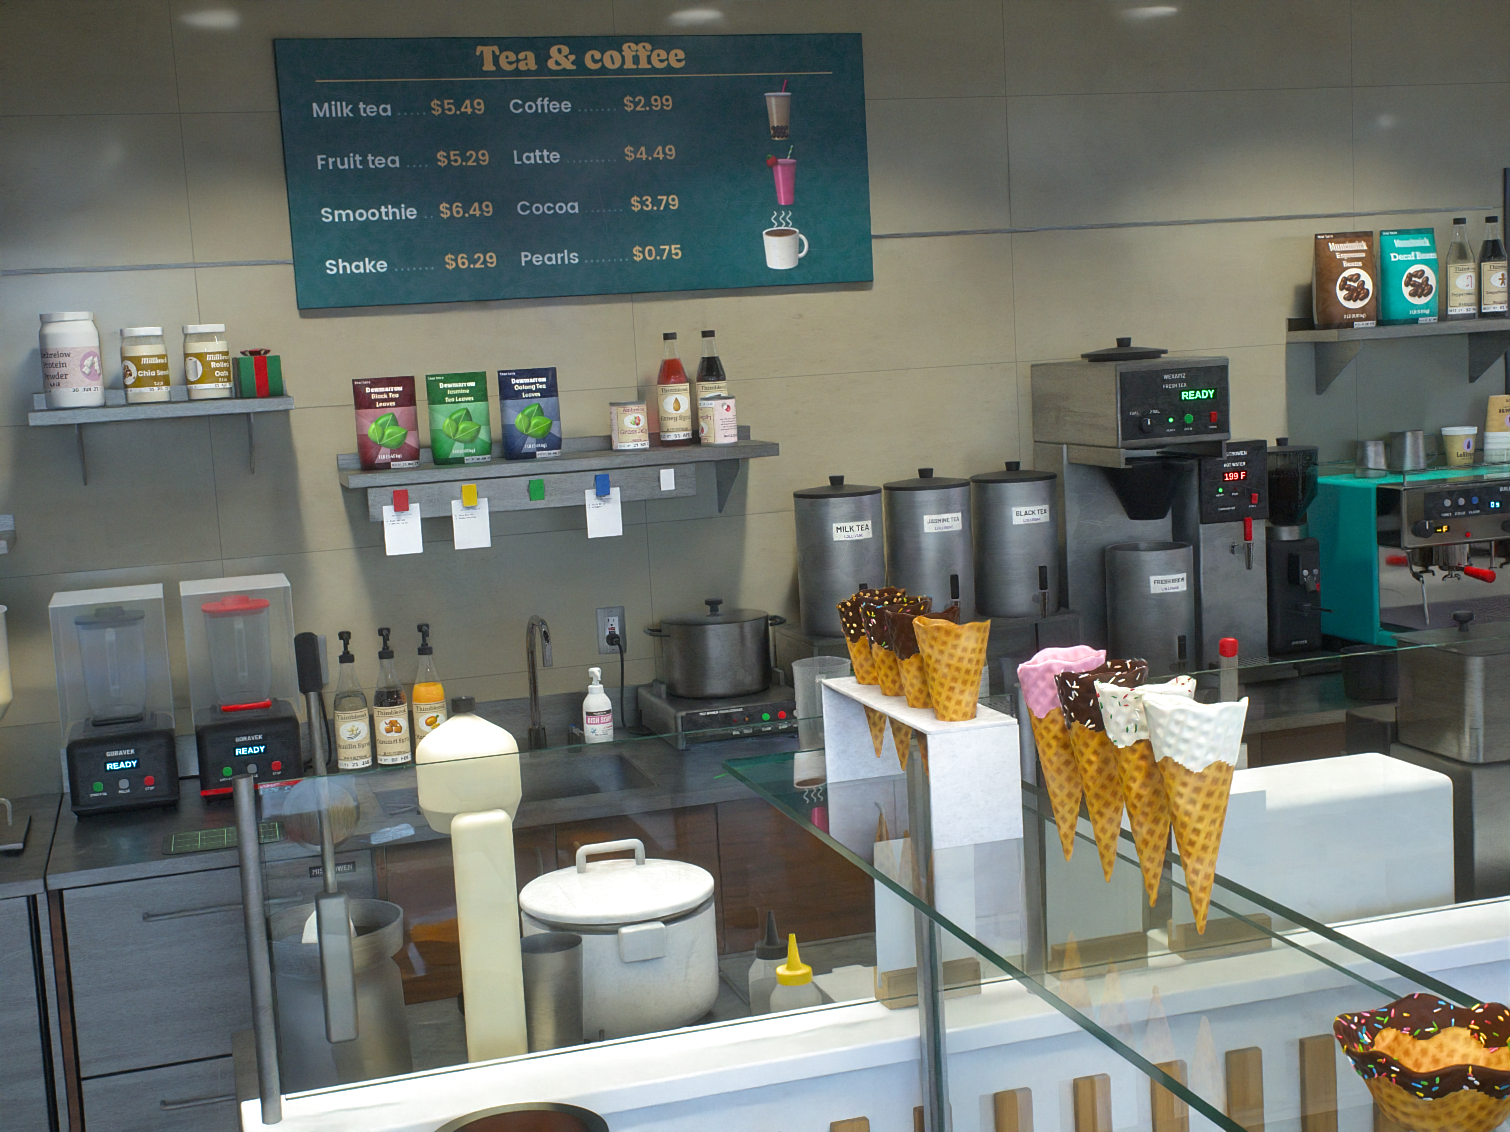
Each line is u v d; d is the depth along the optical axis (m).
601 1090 2.080
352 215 4.434
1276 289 5.178
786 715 4.445
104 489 4.357
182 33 4.311
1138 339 5.073
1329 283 5.057
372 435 4.383
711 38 4.638
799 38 4.702
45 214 4.265
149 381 4.222
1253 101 5.102
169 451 4.389
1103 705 1.365
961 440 4.955
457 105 4.479
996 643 5.001
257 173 4.386
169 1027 3.798
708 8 4.651
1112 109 4.986
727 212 4.692
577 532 4.684
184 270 4.361
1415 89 5.240
